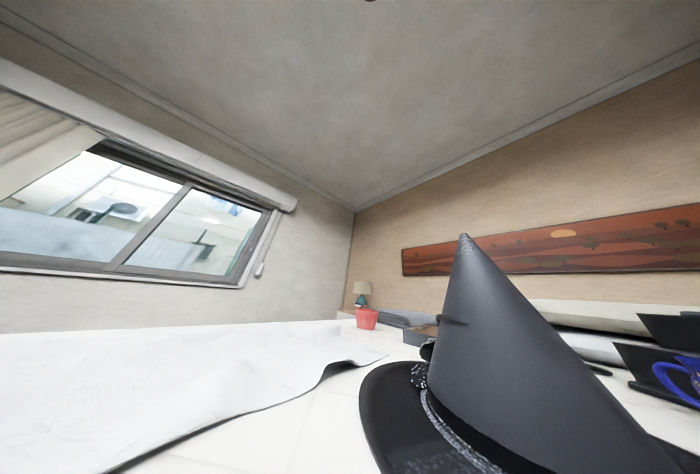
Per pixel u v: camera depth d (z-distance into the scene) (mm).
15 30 967
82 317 844
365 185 2130
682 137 769
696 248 628
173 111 1386
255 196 1560
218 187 1488
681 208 684
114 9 892
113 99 1166
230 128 1519
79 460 108
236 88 1201
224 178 1365
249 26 905
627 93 970
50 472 102
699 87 794
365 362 323
